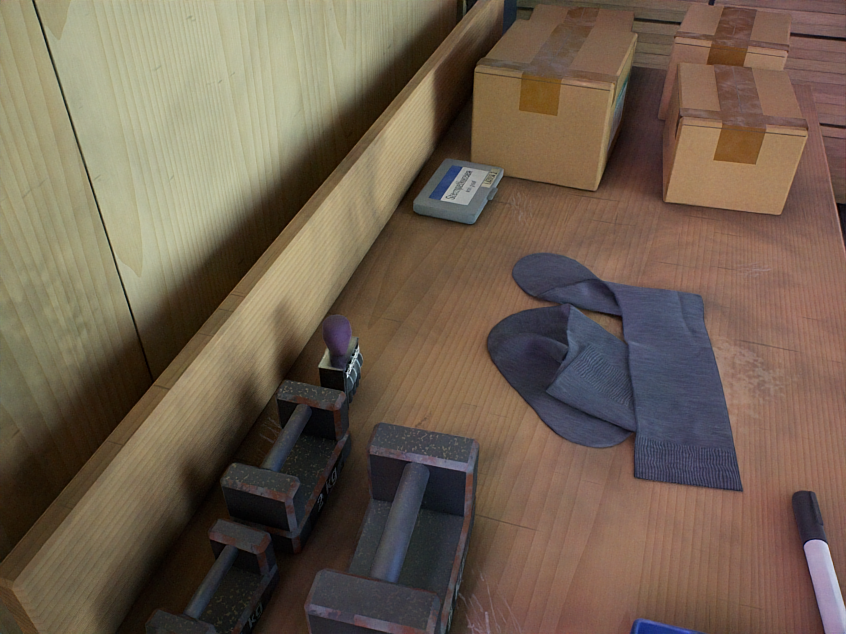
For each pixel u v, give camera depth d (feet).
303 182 2.889
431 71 3.199
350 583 1.431
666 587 1.766
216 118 2.225
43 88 1.575
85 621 1.558
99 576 1.575
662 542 1.860
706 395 2.241
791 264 2.774
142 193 1.958
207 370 1.845
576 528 1.892
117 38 1.759
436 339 2.453
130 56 1.814
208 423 1.900
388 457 1.687
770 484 1.997
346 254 2.618
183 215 2.157
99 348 1.910
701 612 1.717
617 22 3.865
